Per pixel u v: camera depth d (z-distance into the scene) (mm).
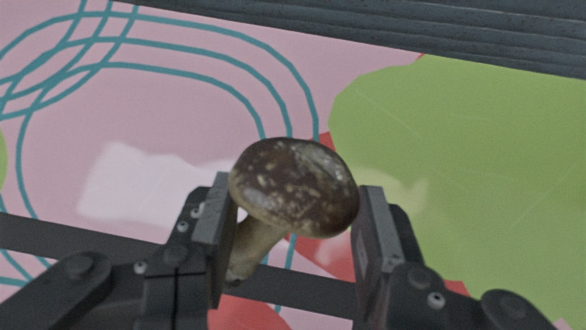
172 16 439
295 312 439
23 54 447
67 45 445
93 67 444
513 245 428
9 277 452
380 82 431
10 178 450
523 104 425
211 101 439
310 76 434
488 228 429
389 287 91
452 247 431
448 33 768
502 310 88
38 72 447
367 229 115
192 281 87
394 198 433
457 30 752
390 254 102
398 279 93
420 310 86
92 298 84
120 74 443
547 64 878
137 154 444
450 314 93
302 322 439
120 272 94
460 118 428
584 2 585
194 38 439
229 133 439
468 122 428
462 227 430
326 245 437
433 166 430
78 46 444
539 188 426
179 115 441
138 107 443
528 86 425
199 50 439
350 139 434
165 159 442
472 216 429
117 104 444
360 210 127
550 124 424
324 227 112
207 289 100
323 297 438
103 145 445
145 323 71
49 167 448
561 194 425
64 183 448
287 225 110
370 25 780
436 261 432
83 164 446
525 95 425
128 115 443
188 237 107
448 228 431
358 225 128
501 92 426
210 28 438
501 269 429
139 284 92
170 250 92
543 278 427
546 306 428
